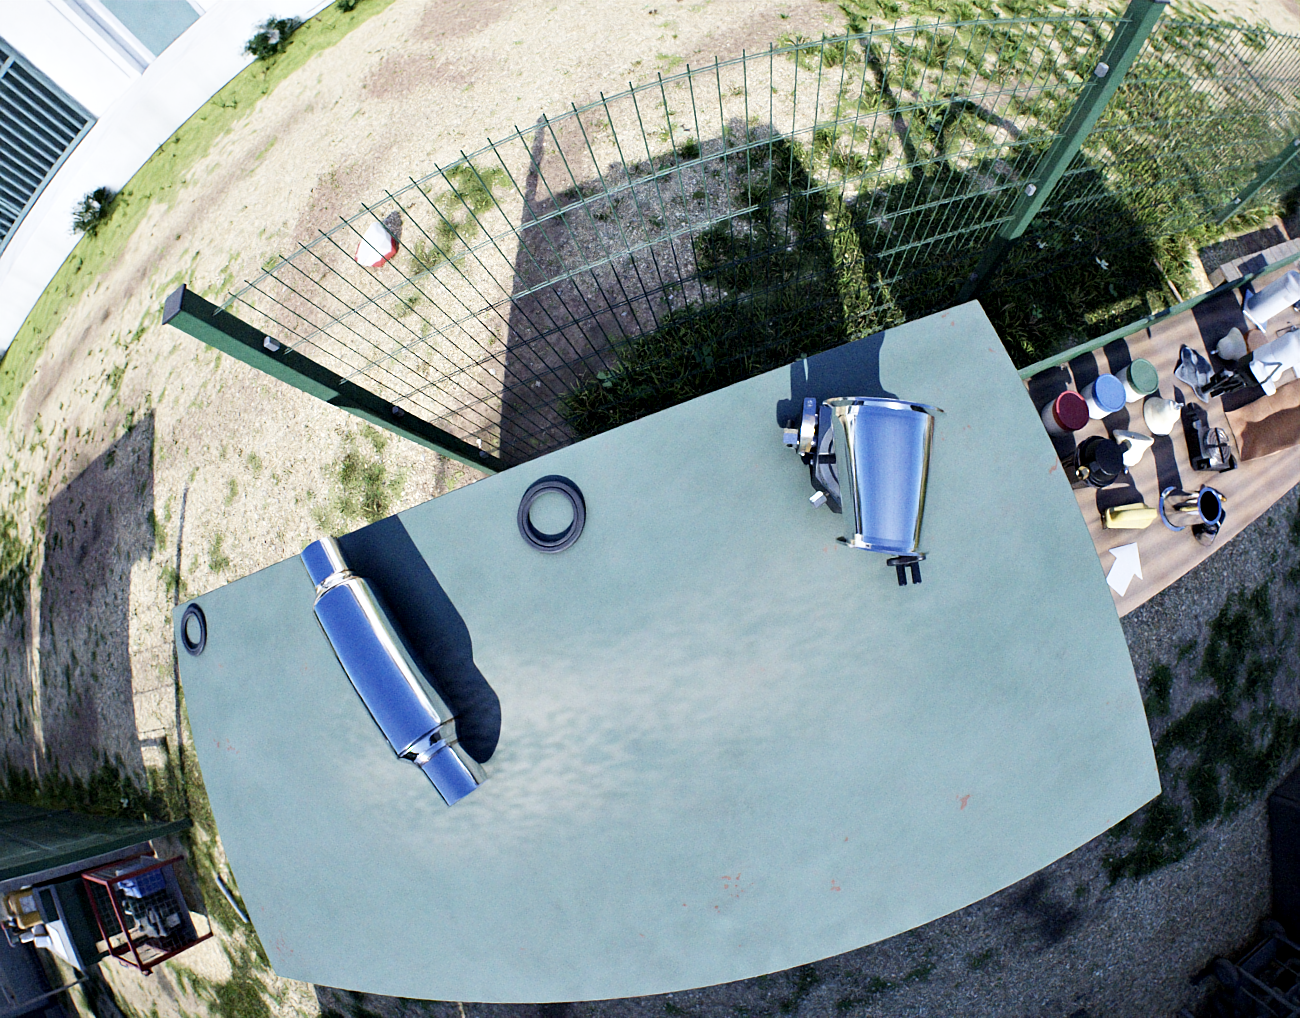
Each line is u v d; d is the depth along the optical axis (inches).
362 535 24.90
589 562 23.08
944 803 18.31
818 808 19.07
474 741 21.52
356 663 19.28
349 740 22.11
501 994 17.59
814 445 21.94
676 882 18.82
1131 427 41.53
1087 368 43.64
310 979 18.00
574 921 18.65
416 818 20.71
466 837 20.26
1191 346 42.38
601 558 23.06
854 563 21.63
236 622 24.68
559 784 20.61
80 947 37.71
